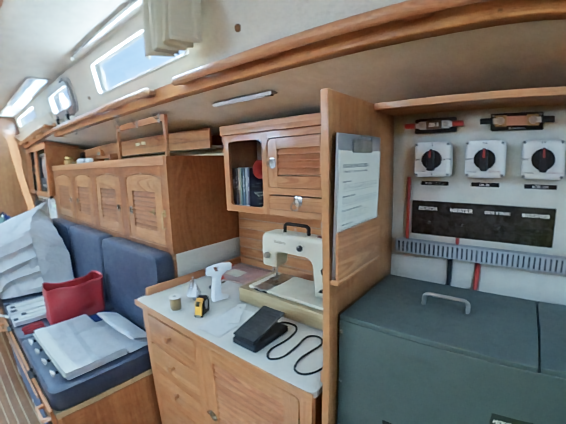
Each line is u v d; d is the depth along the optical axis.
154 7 0.864
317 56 0.743
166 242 1.470
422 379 0.598
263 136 1.261
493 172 0.730
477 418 0.533
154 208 1.514
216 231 1.630
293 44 0.724
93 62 1.438
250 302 1.206
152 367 1.326
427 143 0.825
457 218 0.832
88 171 2.018
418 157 0.842
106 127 1.782
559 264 0.669
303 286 1.196
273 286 1.205
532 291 0.734
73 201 2.314
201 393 1.087
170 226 1.420
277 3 0.765
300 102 1.103
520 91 0.588
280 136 1.206
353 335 0.690
